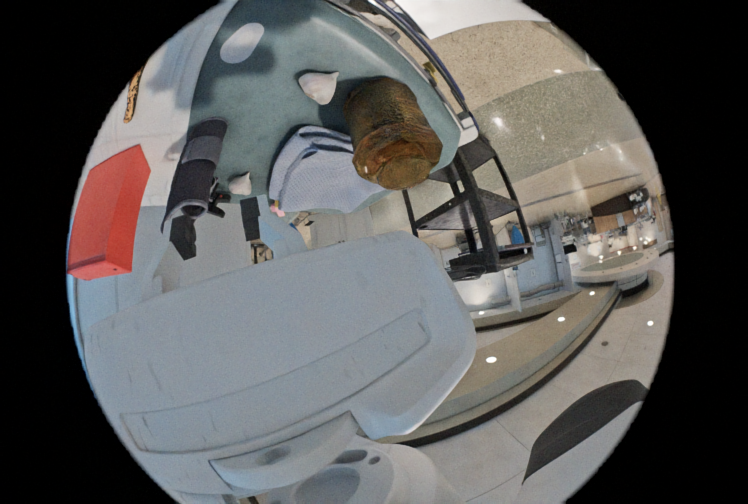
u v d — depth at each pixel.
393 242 0.088
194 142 0.167
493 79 0.531
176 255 0.056
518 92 0.560
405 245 0.090
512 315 5.044
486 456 1.107
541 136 0.927
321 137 0.316
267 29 0.066
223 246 1.074
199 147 0.172
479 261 0.861
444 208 0.972
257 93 0.185
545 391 1.638
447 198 2.397
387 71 0.202
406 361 0.062
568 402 1.070
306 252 0.068
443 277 0.085
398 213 2.748
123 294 0.401
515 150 1.233
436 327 0.073
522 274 5.749
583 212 3.750
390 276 0.077
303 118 0.284
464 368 0.059
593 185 1.587
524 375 2.052
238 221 1.182
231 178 0.384
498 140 1.129
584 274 3.866
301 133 0.305
